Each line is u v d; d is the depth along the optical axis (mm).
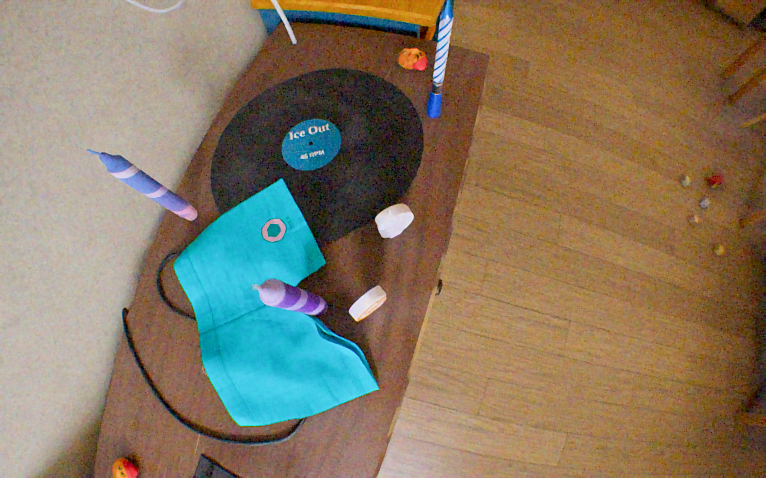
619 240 1032
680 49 1359
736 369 862
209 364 337
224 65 533
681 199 1074
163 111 432
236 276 384
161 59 384
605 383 898
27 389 260
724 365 873
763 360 857
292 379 349
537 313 973
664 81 1266
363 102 459
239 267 384
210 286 385
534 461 840
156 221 494
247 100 474
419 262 396
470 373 930
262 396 349
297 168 428
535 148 1137
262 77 488
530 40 1311
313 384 350
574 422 869
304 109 456
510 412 891
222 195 423
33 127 227
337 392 351
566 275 1003
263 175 427
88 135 309
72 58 244
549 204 1074
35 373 275
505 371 927
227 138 450
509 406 896
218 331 365
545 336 952
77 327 352
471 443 868
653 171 1111
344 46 501
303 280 392
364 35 508
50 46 210
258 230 403
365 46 500
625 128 1169
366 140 437
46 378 294
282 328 372
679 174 1108
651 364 903
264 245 395
